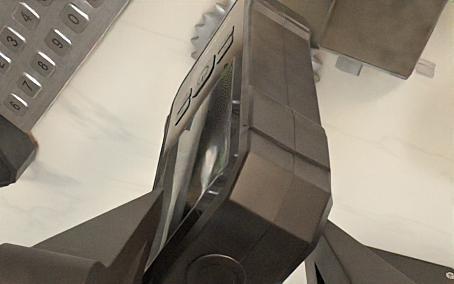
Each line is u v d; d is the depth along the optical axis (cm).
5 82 40.0
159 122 40.9
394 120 35.2
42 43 37.1
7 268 12.5
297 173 16.4
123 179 45.3
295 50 22.6
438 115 34.2
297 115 18.5
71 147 45.0
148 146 42.5
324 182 16.8
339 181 39.1
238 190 15.7
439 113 34.1
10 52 38.3
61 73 38.0
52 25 36.0
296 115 18.5
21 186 49.6
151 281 17.8
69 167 46.4
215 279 17.0
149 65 38.4
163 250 18.3
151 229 18.6
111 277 14.6
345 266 15.8
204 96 23.0
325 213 16.7
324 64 34.5
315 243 16.7
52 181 48.0
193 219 17.1
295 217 16.2
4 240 55.0
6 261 12.6
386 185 38.1
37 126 44.9
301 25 24.3
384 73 33.7
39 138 45.6
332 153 38.0
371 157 37.2
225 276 16.9
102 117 42.3
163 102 39.8
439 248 39.8
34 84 39.2
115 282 15.1
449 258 40.0
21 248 13.0
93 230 15.9
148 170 43.9
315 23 33.2
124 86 40.0
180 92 27.5
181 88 27.8
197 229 16.4
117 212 17.2
